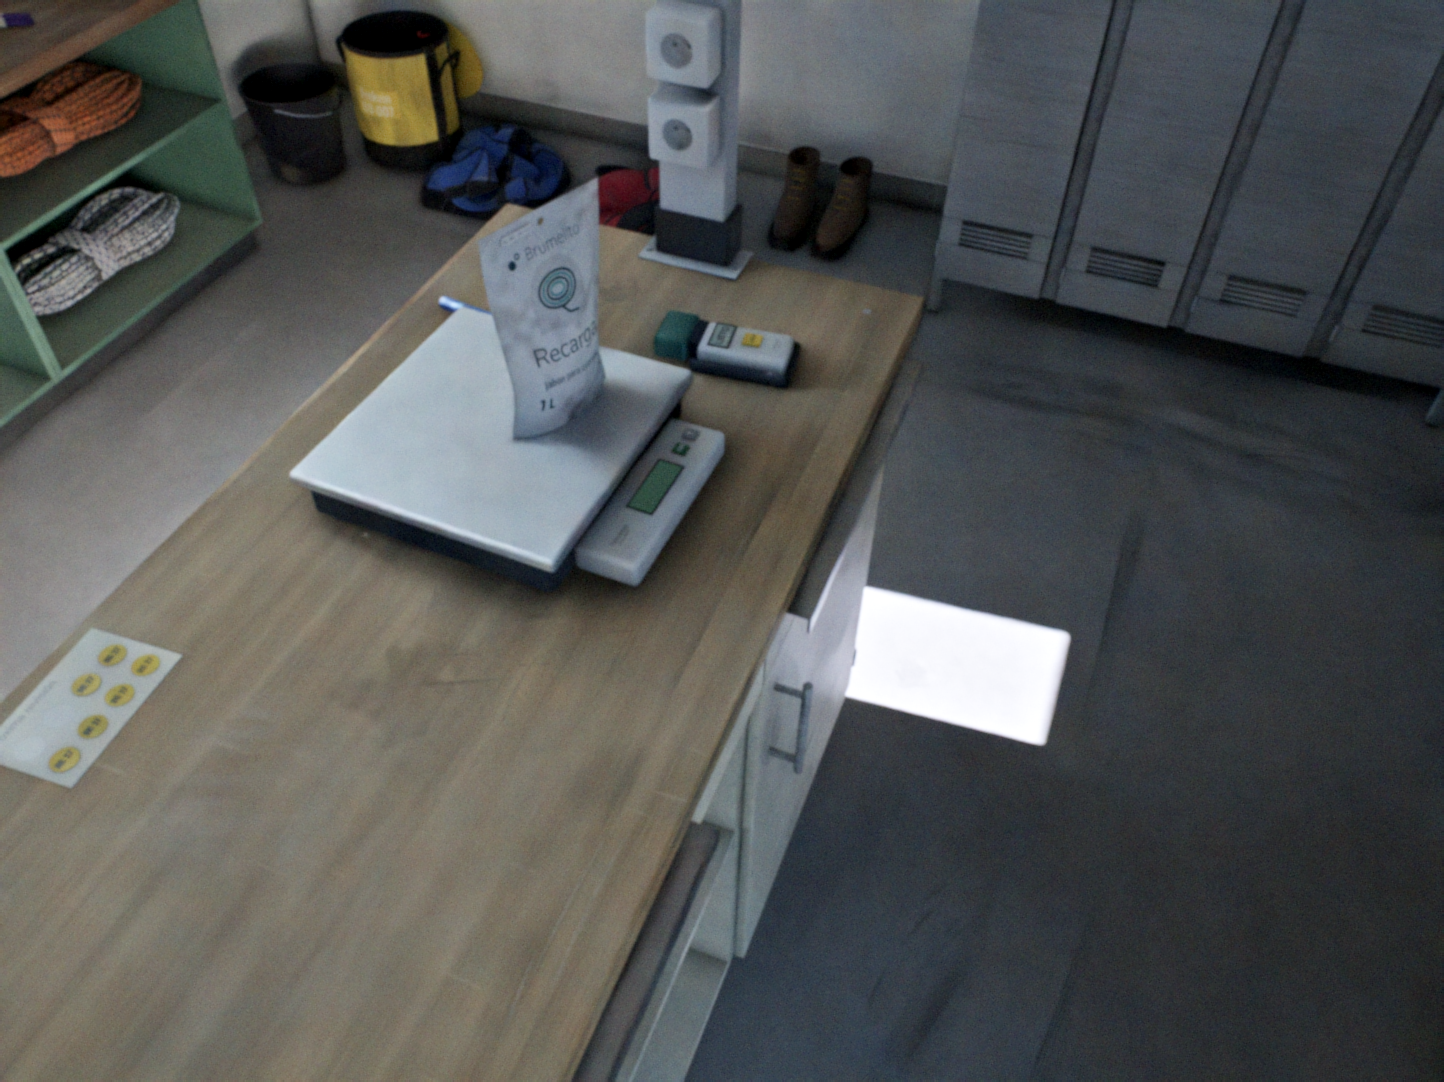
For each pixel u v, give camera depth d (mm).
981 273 2888
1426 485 2606
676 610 1126
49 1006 849
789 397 1358
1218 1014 1765
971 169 2716
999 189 2724
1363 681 2215
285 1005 853
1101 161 2592
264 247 3206
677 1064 1597
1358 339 2649
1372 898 1902
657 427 1225
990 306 3067
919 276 3161
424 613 1118
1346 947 1843
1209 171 2521
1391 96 2296
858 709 2149
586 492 1141
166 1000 854
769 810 1545
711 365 1371
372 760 1001
